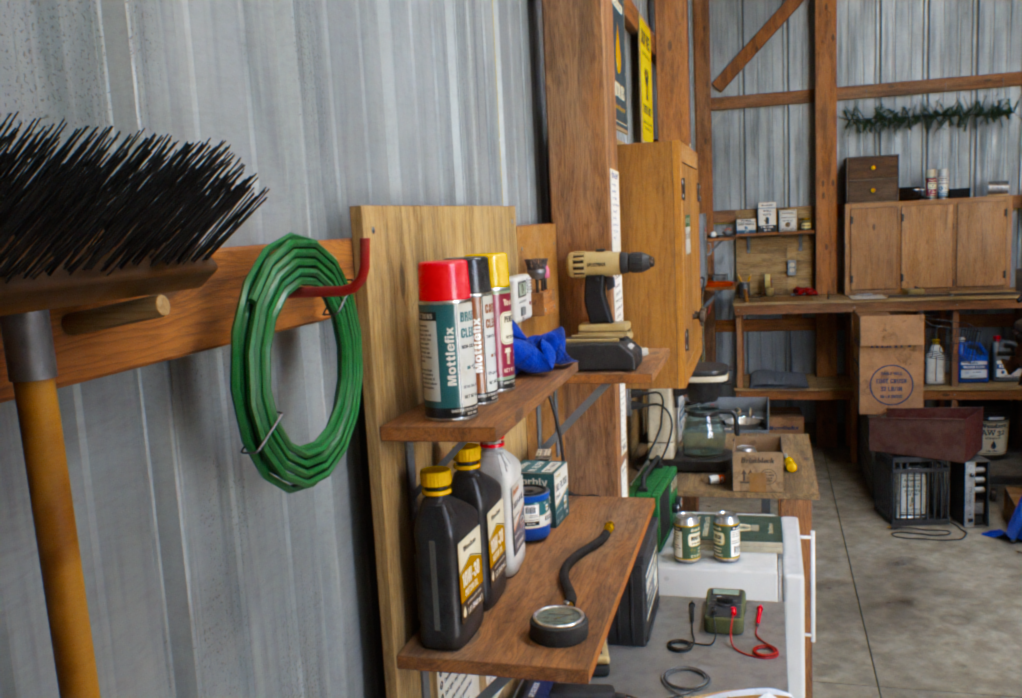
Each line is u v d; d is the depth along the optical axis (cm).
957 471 513.4
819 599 425.4
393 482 122.2
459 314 116.8
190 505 88.7
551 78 214.8
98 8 79.9
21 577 68.6
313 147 113.6
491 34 188.1
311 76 113.3
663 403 302.8
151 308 65.1
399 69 140.6
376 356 117.3
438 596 121.4
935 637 382.6
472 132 176.2
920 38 648.1
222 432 94.5
